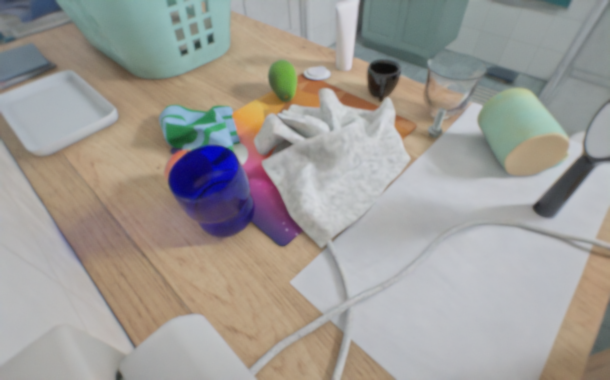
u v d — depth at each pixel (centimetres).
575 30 198.5
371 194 44.9
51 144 52.4
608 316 118.8
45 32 87.3
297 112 57.0
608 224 40.8
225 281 37.5
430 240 40.1
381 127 49.0
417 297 35.4
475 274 36.9
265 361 31.2
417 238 40.4
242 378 8.9
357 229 41.6
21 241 26.3
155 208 45.2
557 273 36.7
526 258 38.0
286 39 79.3
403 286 36.3
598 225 40.7
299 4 231.6
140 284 37.7
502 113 45.5
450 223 41.7
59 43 82.4
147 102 63.0
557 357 31.1
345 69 68.1
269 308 35.3
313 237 40.4
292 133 47.7
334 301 35.4
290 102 60.7
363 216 42.9
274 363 31.6
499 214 42.3
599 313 33.7
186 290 37.0
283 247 40.3
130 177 49.4
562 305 34.3
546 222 41.3
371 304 35.1
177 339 9.0
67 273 31.6
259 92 63.9
